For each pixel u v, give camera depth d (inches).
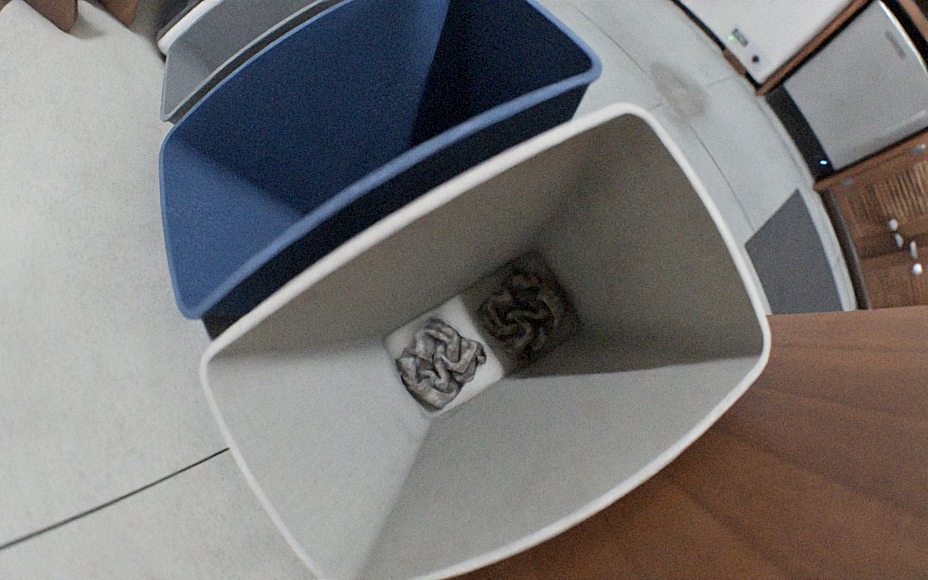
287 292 6.98
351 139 16.19
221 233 10.73
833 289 22.92
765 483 4.06
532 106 7.37
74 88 4.25
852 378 3.73
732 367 6.95
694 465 6.49
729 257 6.66
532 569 6.32
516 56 10.83
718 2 22.04
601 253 14.37
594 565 5.38
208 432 7.88
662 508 5.88
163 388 6.90
